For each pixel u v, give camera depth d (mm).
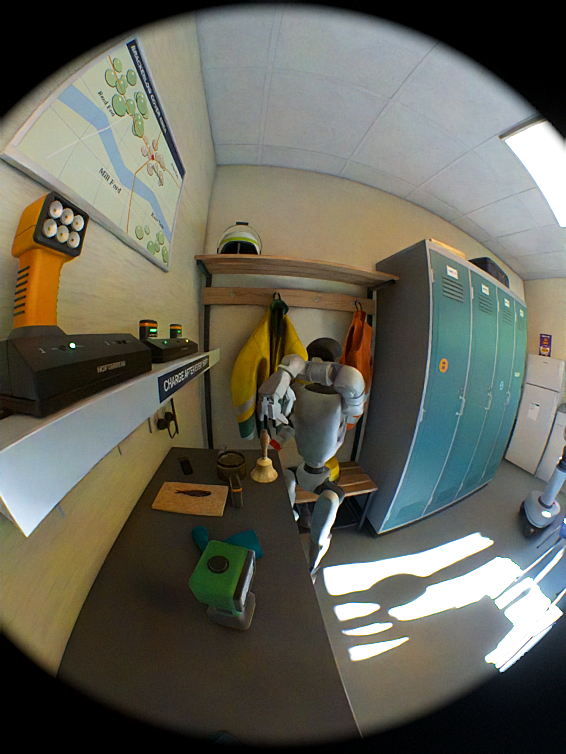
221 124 587
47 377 92
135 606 152
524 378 1628
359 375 527
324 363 572
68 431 76
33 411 82
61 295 204
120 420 133
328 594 720
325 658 101
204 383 1218
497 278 918
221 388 1264
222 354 1228
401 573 753
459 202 867
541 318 1229
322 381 569
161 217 478
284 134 695
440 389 880
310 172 1043
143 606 159
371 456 1295
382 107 349
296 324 1242
